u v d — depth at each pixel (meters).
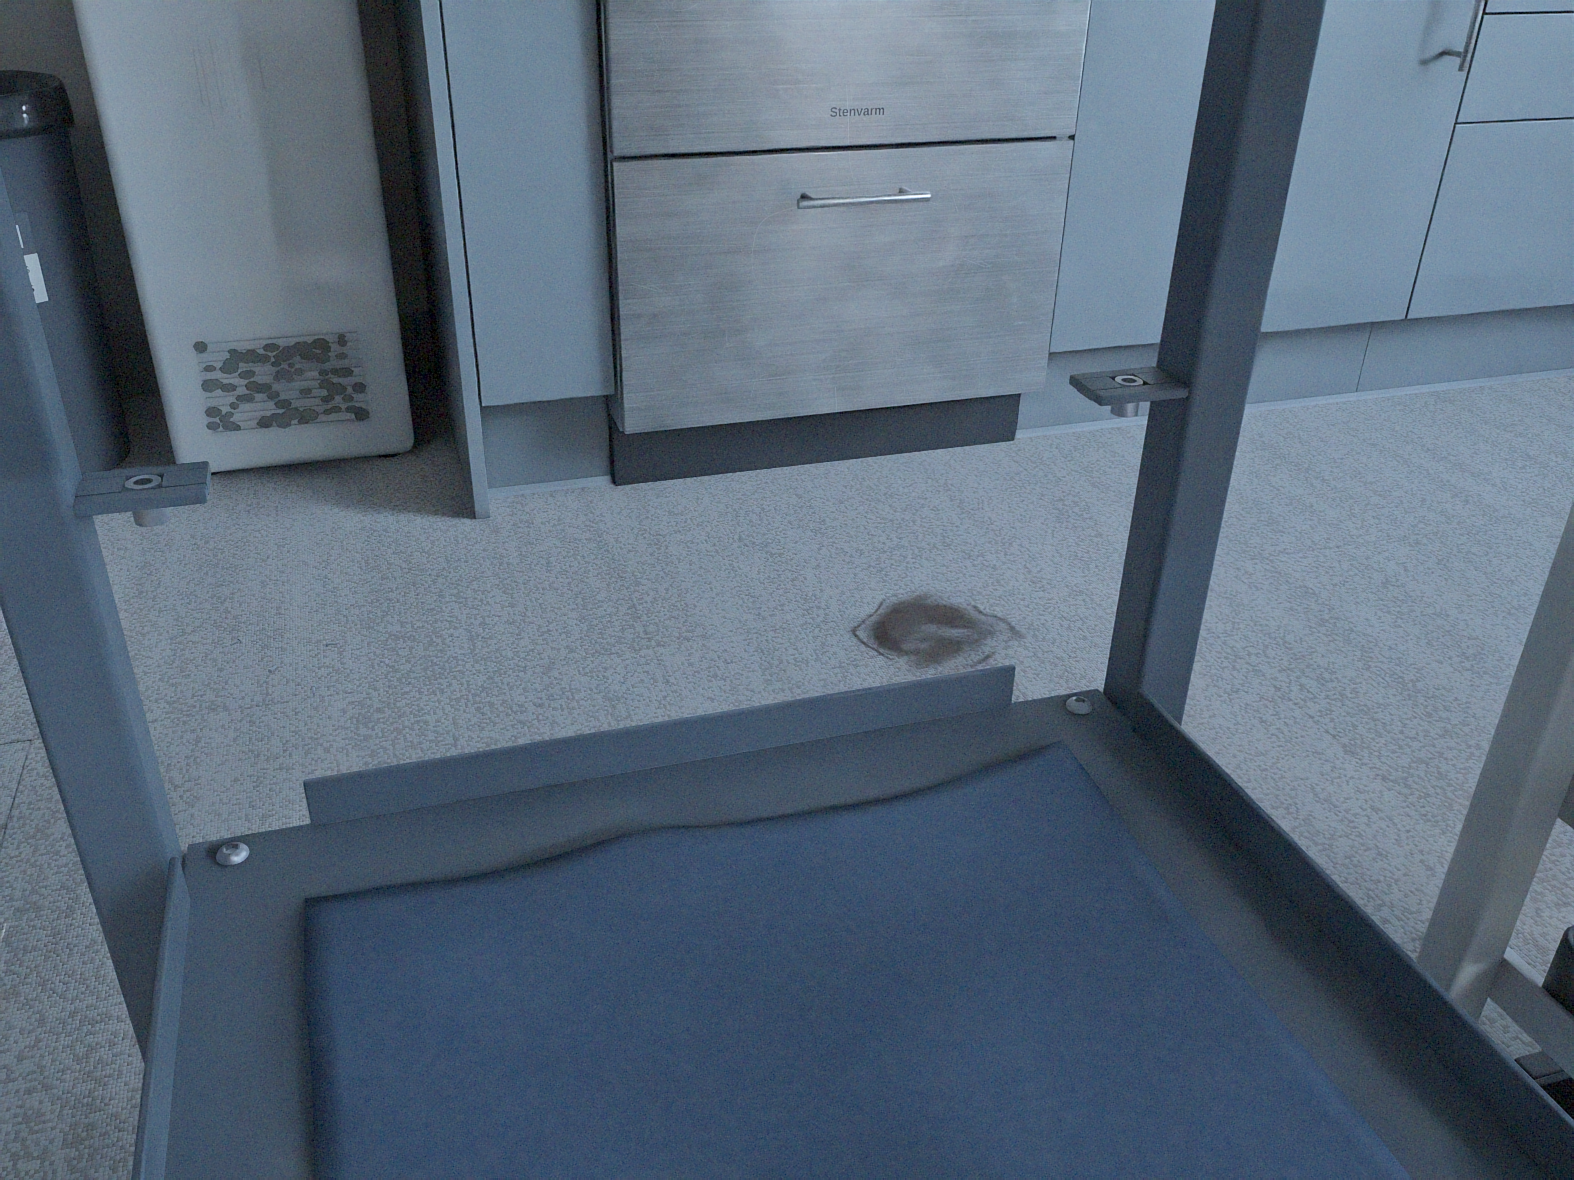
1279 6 0.400
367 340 1.762
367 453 1.838
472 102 1.474
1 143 1.563
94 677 0.388
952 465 1.887
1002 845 0.452
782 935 0.414
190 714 1.325
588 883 0.429
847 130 1.594
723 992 0.394
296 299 1.711
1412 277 1.978
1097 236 1.787
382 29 1.932
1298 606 1.550
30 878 1.114
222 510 1.725
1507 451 1.964
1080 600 1.554
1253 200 0.429
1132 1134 0.352
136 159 1.581
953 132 1.635
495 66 1.463
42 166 1.614
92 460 1.788
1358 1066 0.376
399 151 2.018
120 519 1.698
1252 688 1.396
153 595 1.530
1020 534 1.701
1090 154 1.727
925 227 1.686
